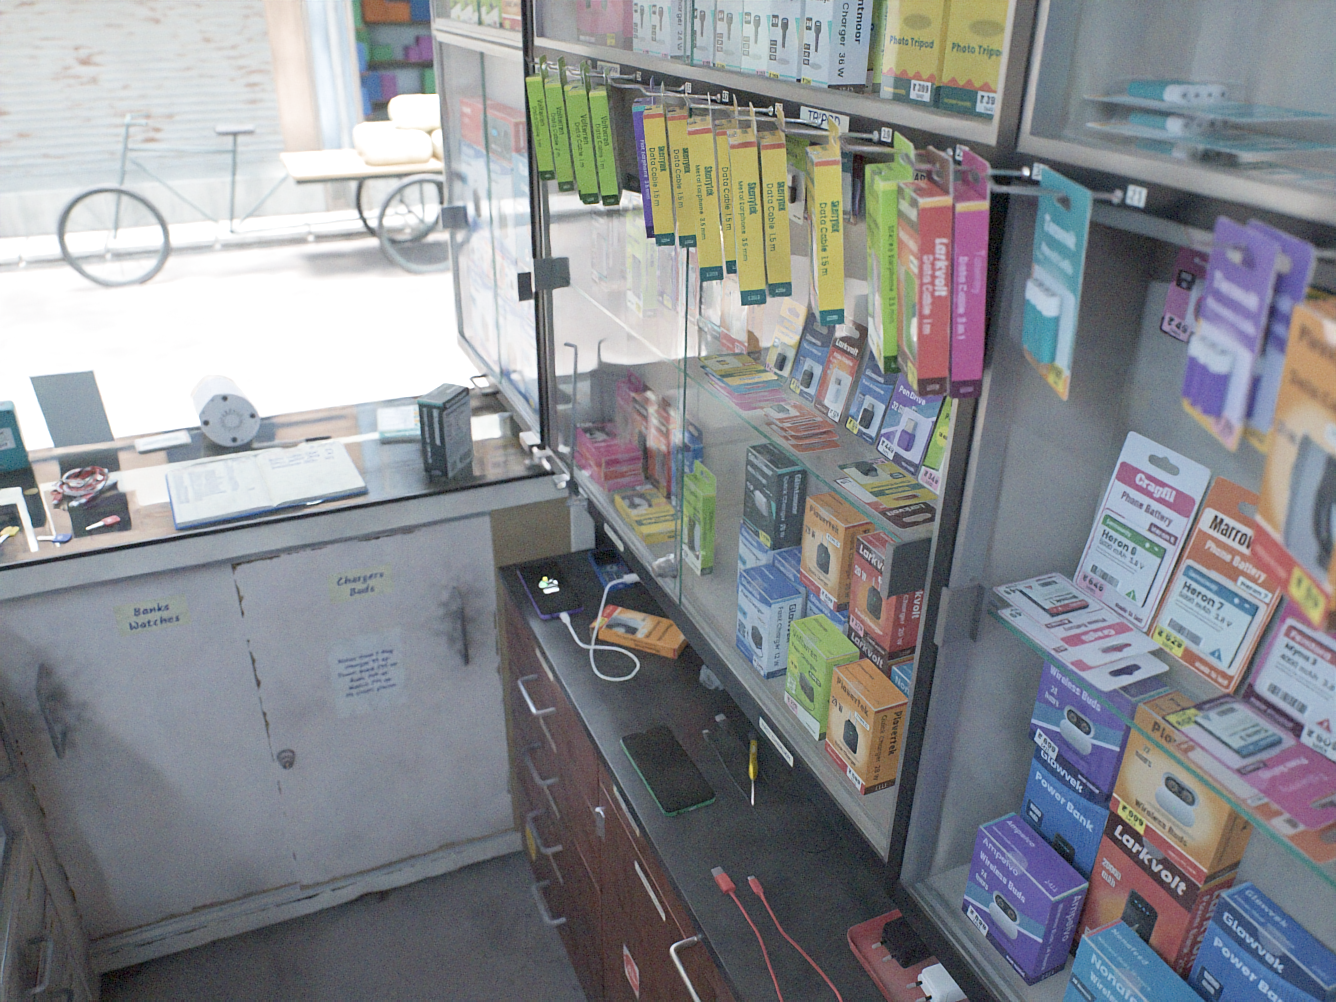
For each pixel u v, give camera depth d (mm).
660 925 1332
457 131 2153
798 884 1220
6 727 1656
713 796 1338
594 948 1709
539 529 1885
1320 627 442
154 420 5062
